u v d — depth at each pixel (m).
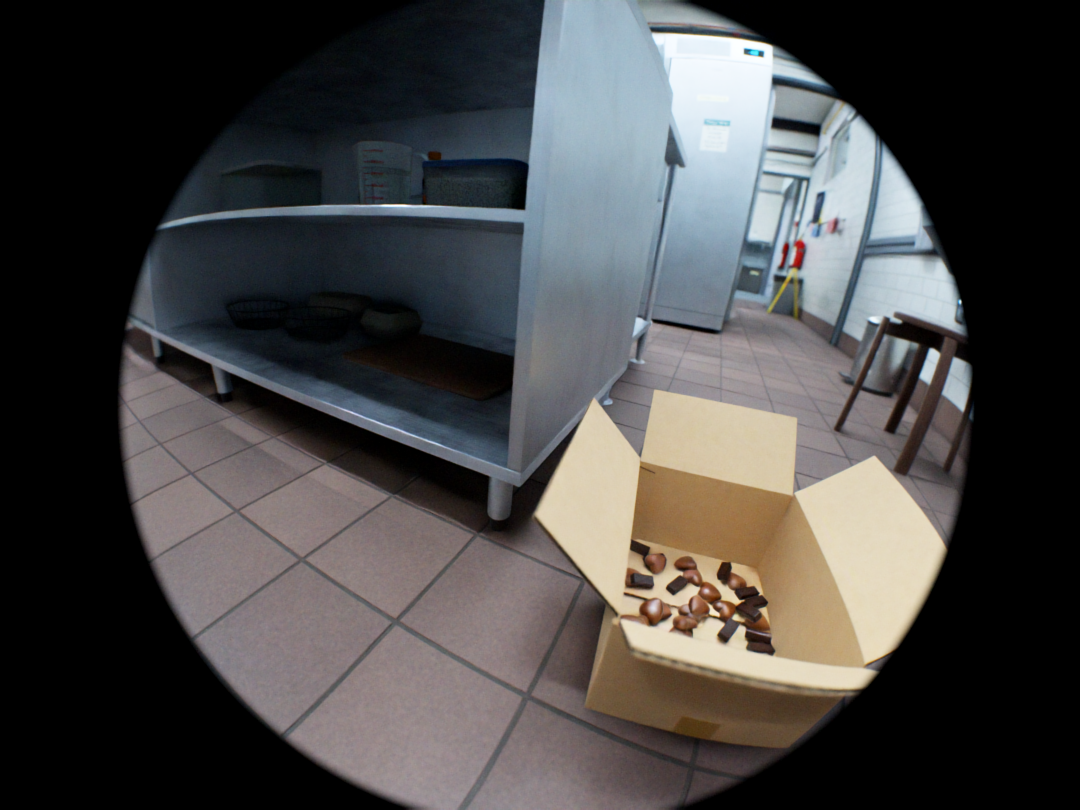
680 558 0.605
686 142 2.304
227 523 0.580
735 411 0.609
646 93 0.638
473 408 0.730
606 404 1.246
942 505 0.829
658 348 2.079
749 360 2.060
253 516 0.607
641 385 1.464
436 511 0.686
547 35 0.334
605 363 0.865
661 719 0.370
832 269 3.431
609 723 0.383
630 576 0.559
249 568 0.508
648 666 0.341
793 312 4.808
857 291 2.668
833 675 0.232
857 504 0.443
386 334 1.107
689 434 0.606
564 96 0.370
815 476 0.935
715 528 0.605
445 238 1.251
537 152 0.382
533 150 0.383
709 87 2.123
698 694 0.338
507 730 0.369
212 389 1.043
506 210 0.429
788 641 0.440
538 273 0.429
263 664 0.383
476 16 0.528
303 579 0.510
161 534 0.519
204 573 0.479
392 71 0.770
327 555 0.559
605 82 0.457
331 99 0.943
